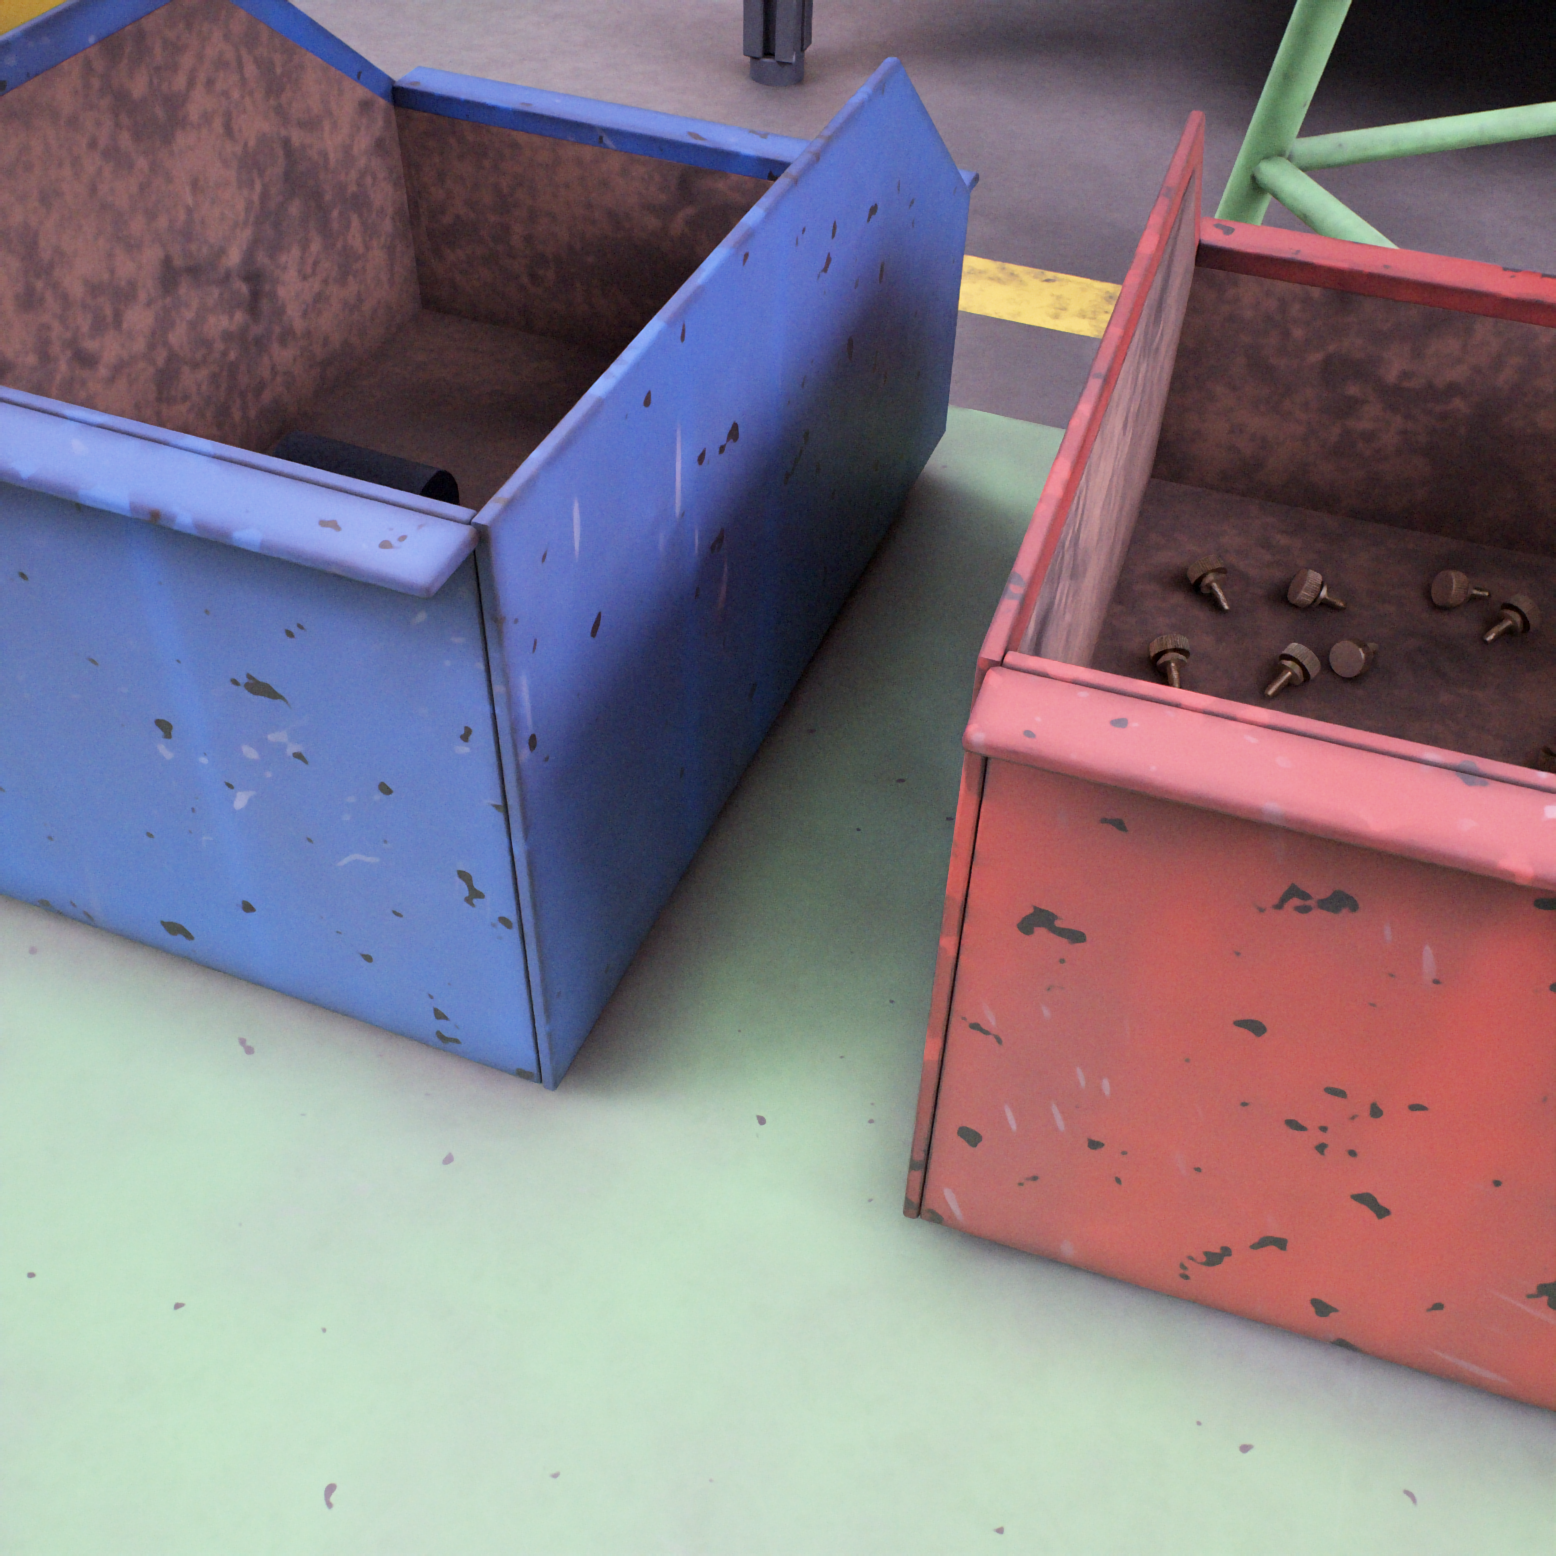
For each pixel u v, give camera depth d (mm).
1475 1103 304
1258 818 252
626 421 339
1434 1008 292
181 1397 368
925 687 539
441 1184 407
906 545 593
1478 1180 318
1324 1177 332
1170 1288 374
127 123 490
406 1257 393
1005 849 300
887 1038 441
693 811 455
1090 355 1096
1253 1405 372
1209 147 1323
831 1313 385
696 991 450
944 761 515
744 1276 391
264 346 581
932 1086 353
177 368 541
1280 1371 377
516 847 353
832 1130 420
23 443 311
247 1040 436
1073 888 301
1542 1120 302
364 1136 416
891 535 597
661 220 604
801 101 1368
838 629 559
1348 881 279
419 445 602
